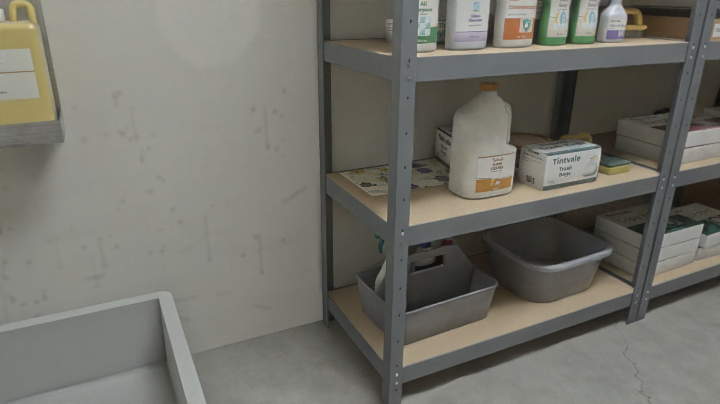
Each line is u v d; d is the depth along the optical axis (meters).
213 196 1.497
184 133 1.405
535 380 1.527
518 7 1.253
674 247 1.842
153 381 1.461
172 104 1.368
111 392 1.420
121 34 1.265
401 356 1.372
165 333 1.419
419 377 1.434
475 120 1.331
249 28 1.387
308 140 1.565
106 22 1.243
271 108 1.484
